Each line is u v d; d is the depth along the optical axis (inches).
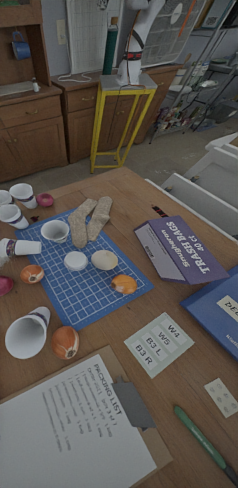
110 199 21.28
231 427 10.04
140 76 38.26
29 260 16.93
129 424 10.19
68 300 14.54
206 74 70.87
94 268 16.16
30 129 47.27
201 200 24.00
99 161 71.73
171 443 9.77
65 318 13.73
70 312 13.98
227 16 40.71
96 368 11.79
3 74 41.71
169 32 41.40
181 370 11.63
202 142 77.43
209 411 10.46
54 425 10.29
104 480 9.05
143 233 16.34
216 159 23.79
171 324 13.23
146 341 12.65
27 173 64.70
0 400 11.05
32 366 12.08
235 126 85.13
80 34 39.86
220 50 62.57
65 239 16.41
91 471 9.23
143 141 80.02
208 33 54.47
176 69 49.80
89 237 17.93
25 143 51.09
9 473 9.30
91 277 15.65
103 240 17.97
